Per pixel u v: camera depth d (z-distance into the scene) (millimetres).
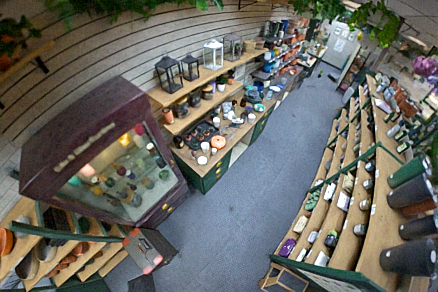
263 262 1572
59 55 473
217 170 1817
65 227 738
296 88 3866
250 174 2357
